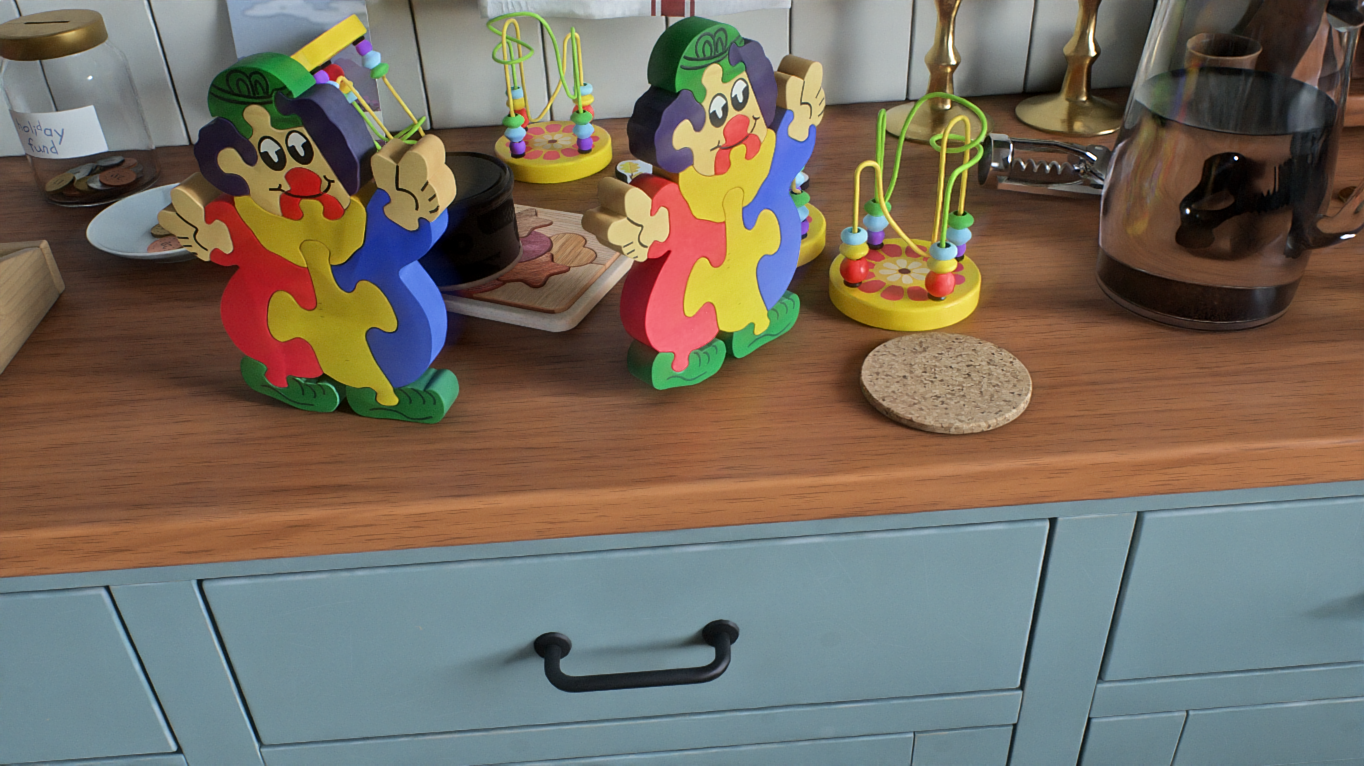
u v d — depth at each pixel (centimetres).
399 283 55.4
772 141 58.7
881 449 56.8
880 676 67.9
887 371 61.4
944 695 69.5
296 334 58.7
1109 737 72.5
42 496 56.4
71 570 55.6
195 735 67.2
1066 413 58.6
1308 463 56.6
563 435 58.8
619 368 63.8
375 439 59.2
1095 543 62.9
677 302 58.4
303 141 52.0
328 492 55.7
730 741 70.4
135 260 77.4
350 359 58.8
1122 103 93.6
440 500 55.0
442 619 63.1
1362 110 84.6
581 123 83.9
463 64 91.9
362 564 60.5
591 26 90.8
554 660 63.3
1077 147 78.2
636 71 93.1
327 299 56.9
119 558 55.3
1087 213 77.3
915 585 63.9
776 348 64.9
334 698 66.1
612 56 92.3
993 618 65.7
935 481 55.8
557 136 88.6
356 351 58.4
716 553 61.6
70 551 54.9
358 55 89.3
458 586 61.8
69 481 57.3
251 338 59.6
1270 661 69.4
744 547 61.5
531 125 90.8
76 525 54.5
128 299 72.8
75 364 66.6
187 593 60.9
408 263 54.6
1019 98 95.5
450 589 61.9
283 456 58.3
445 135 93.9
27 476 57.8
